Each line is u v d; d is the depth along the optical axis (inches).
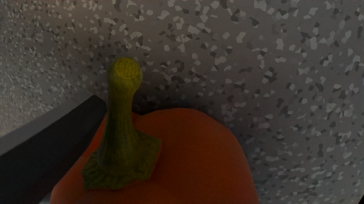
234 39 2.17
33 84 5.53
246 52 2.06
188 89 2.69
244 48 2.08
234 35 2.17
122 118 2.04
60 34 4.45
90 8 3.78
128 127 2.03
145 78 3.19
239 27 2.11
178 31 2.72
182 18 2.66
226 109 2.27
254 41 1.98
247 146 2.00
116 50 3.53
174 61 2.81
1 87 7.00
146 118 2.63
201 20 2.47
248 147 1.99
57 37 4.54
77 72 4.28
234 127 2.17
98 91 3.95
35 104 5.65
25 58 5.57
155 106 3.11
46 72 5.03
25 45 5.46
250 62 2.03
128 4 3.23
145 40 3.11
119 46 3.47
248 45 2.04
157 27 2.94
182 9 2.64
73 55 4.28
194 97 2.62
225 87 2.28
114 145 1.97
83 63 4.12
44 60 5.00
